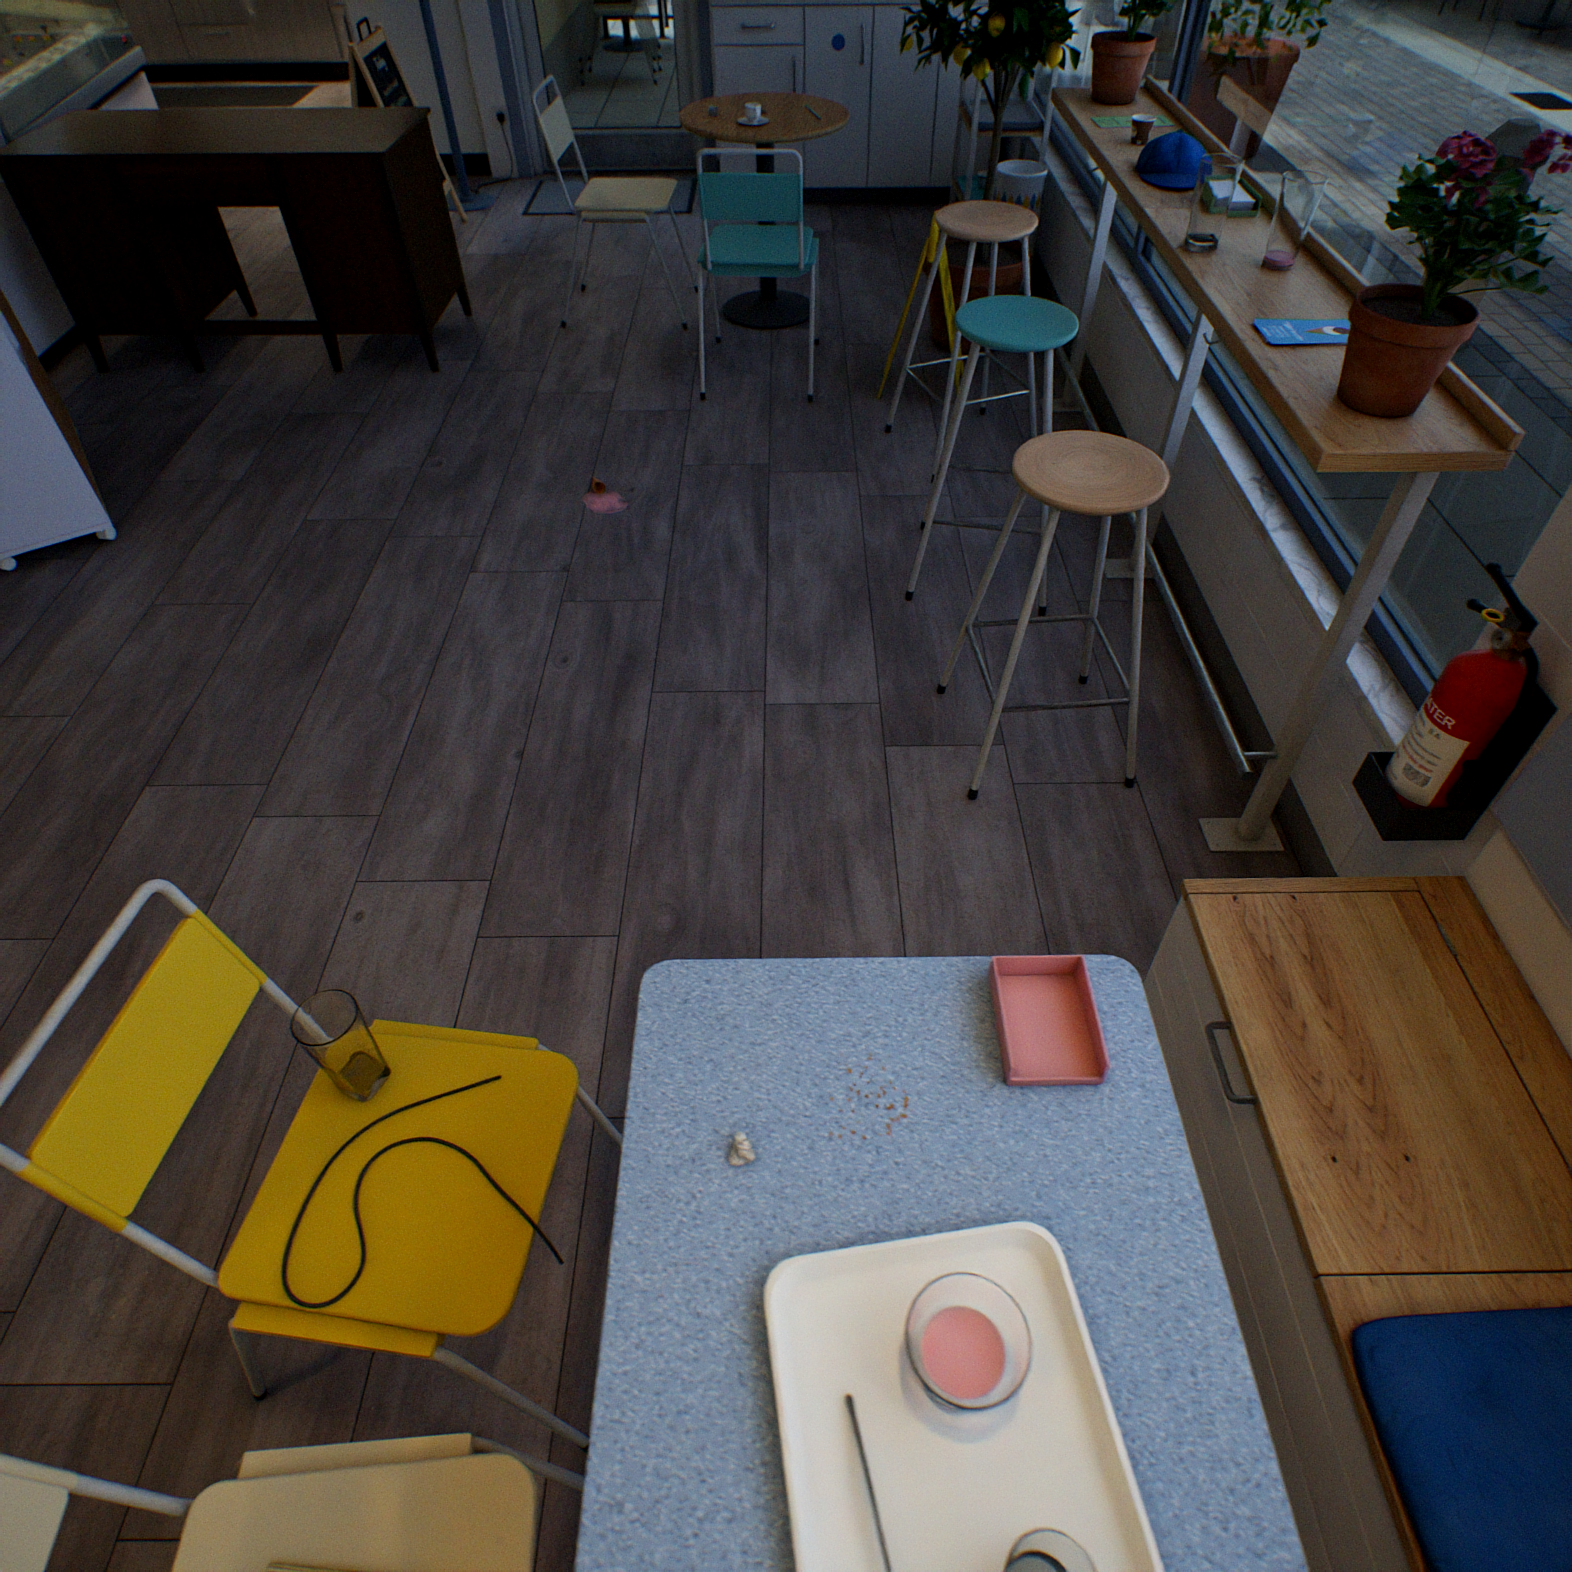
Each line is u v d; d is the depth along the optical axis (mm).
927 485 3436
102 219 3677
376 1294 1239
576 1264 1707
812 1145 1077
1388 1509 1133
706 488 3431
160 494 3430
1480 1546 1039
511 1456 1123
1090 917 2195
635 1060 1146
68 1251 1726
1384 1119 1402
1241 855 2312
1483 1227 1300
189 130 3713
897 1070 1136
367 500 3393
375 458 3587
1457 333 1526
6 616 2964
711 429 3717
